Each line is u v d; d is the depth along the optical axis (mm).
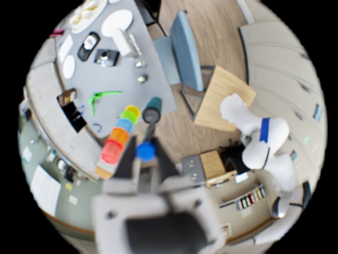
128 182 56
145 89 437
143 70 372
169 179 69
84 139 1255
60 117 716
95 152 1465
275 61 288
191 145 1858
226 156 2301
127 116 408
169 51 496
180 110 1340
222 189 1663
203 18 462
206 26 548
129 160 77
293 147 315
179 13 140
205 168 1697
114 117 529
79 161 992
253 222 583
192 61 294
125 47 204
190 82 419
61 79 606
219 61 868
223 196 1514
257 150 221
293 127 319
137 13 148
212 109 497
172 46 471
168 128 1545
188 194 54
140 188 1894
